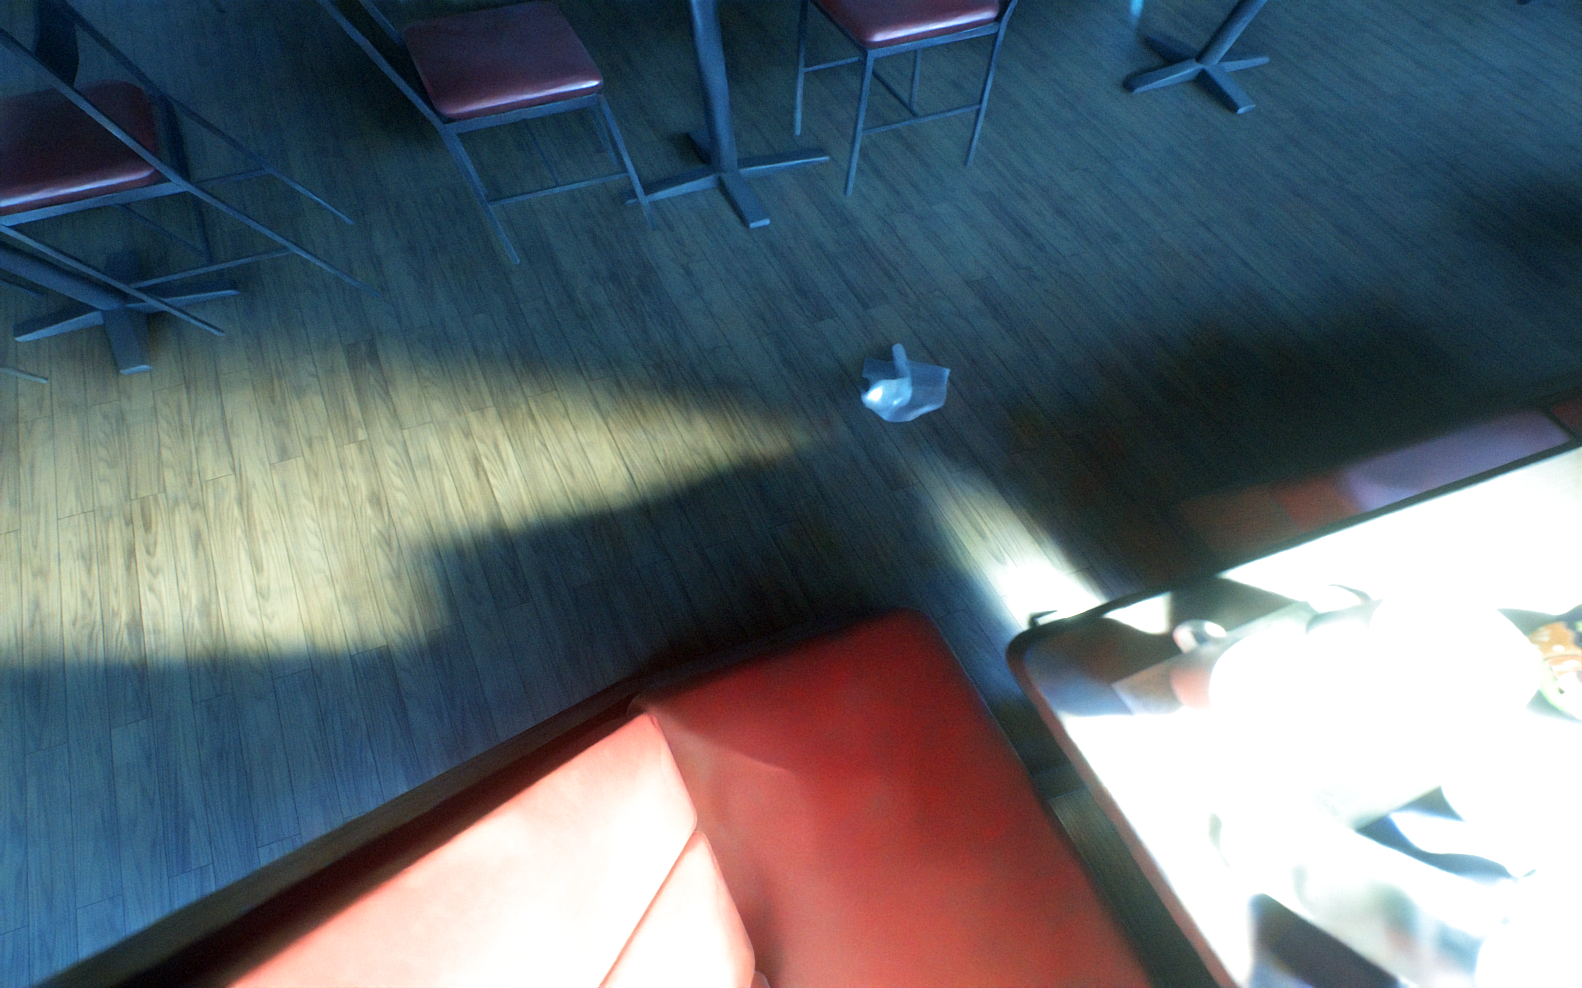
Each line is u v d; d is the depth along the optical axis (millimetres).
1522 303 1364
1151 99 1649
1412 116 1625
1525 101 1653
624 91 1653
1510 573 365
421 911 256
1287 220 1466
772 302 1355
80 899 892
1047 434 1220
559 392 1256
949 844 547
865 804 558
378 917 242
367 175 1515
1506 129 1605
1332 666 290
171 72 1677
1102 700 334
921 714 595
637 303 1352
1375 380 1277
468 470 1181
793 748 579
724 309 1347
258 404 1240
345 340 1307
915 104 1636
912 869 537
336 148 1555
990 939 517
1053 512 1151
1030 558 1113
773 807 559
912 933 518
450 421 1226
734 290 1369
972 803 564
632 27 1772
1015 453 1202
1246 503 898
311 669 1027
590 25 1775
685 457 1195
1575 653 314
